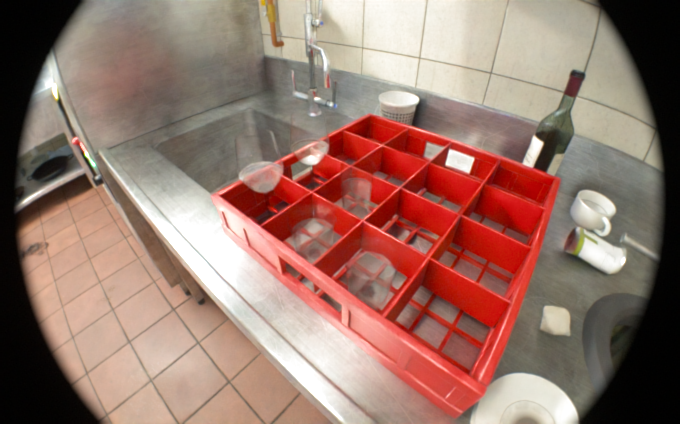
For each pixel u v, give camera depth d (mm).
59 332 1199
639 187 538
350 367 372
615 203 593
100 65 743
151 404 1015
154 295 1423
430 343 396
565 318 375
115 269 1543
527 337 395
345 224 493
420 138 717
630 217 578
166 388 1072
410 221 550
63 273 1494
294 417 1017
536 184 581
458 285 385
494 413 298
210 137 1019
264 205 606
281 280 469
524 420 292
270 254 454
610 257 459
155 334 1256
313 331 412
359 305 337
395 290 451
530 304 438
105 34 715
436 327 415
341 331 405
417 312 435
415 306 433
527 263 382
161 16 816
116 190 931
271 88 1242
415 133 719
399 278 485
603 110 546
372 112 950
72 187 2188
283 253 404
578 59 534
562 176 655
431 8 687
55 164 2098
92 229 1797
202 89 1034
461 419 317
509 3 570
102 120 812
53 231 1769
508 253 440
